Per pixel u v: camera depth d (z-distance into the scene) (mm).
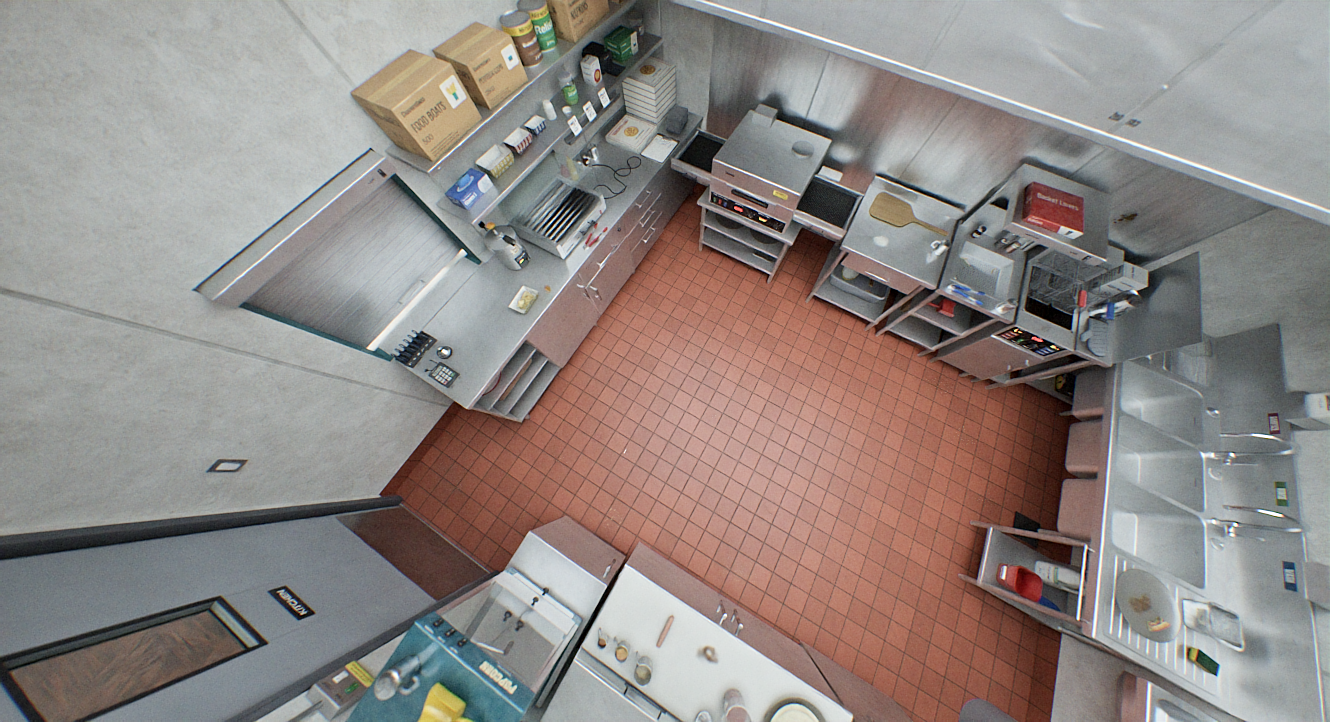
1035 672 2174
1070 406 2857
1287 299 1894
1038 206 1786
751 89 2474
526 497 2566
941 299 2640
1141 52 932
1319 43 786
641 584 1615
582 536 2201
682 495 2585
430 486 2585
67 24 789
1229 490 1765
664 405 2841
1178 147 1044
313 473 1902
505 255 2092
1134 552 1920
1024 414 2837
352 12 1204
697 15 2241
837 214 2474
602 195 2325
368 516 2177
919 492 2604
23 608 929
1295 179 974
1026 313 2185
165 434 1280
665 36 2462
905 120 2145
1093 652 1966
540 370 2766
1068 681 2004
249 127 1119
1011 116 1864
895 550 2455
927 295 2652
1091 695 1883
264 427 1576
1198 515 1741
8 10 728
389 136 1449
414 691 1031
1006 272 2352
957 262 2325
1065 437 2767
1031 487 2621
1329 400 1550
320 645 1299
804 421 2802
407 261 1993
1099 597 1602
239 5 989
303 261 1550
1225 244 1840
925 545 2468
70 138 857
